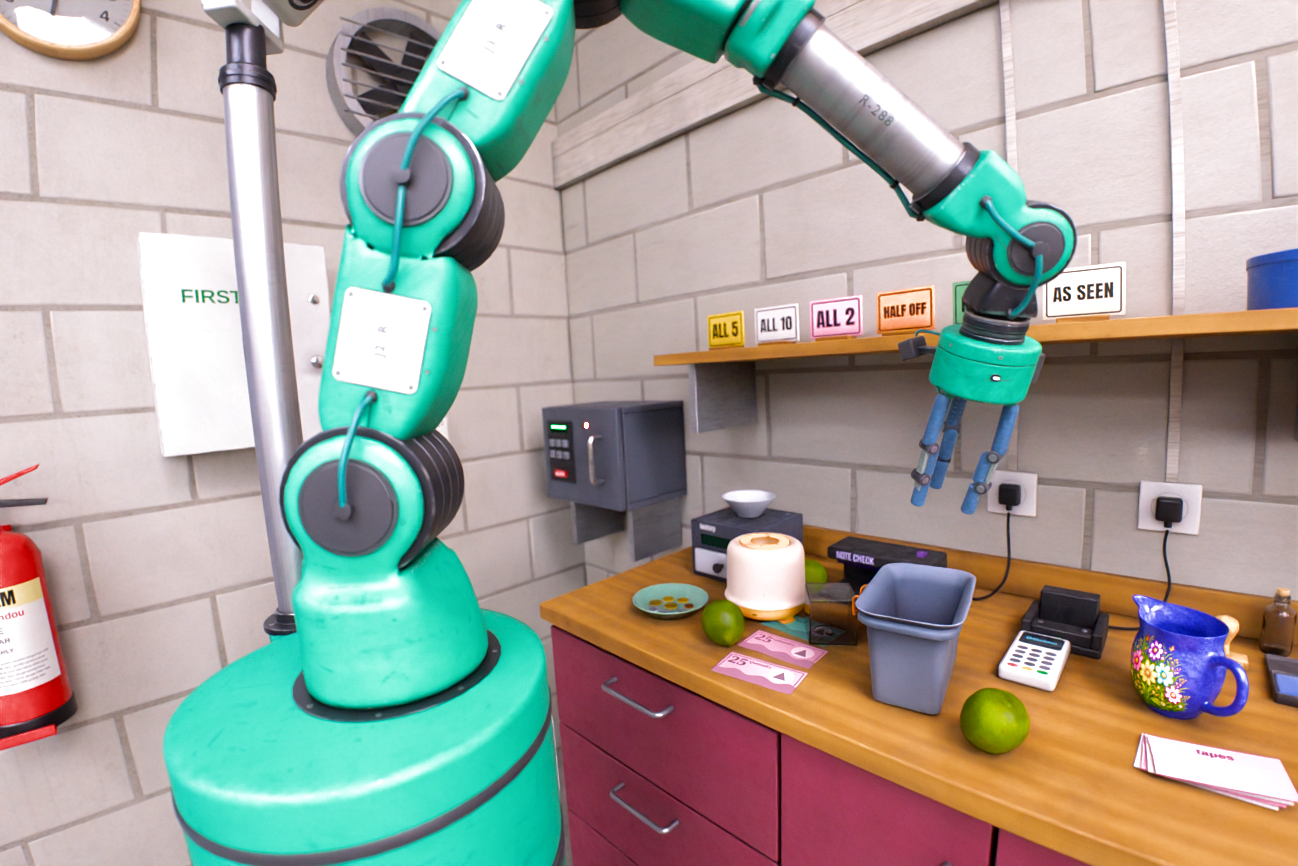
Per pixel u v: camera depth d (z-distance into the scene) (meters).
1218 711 0.583
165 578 1.194
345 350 0.456
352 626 0.450
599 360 1.863
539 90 0.471
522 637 0.591
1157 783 0.532
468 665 0.508
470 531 1.731
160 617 1.189
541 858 0.489
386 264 0.452
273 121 0.609
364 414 0.463
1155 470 0.872
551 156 1.874
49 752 1.042
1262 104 0.717
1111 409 0.909
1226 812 0.479
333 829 0.364
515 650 0.563
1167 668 0.619
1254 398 0.771
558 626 1.102
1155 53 0.797
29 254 1.006
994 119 0.980
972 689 0.743
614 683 1.016
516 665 0.532
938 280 1.089
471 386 1.713
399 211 0.430
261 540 1.332
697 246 1.513
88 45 1.008
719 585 1.189
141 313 1.146
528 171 1.815
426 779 0.391
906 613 0.856
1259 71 0.712
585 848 1.167
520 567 1.863
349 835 0.368
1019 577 1.023
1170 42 0.776
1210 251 0.788
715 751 0.850
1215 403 0.806
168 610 1.200
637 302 1.706
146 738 1.167
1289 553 0.754
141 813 1.156
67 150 1.034
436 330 0.462
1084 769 0.569
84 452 1.087
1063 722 0.652
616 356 1.801
